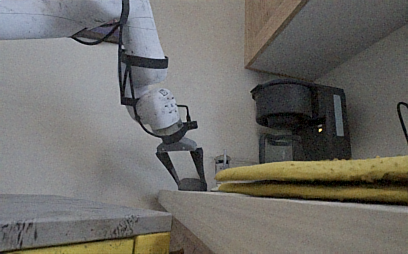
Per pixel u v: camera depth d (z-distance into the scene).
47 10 0.429
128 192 0.734
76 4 0.409
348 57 0.833
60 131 0.717
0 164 0.655
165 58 0.516
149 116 0.537
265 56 0.850
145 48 0.493
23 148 0.680
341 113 0.713
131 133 0.777
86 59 0.789
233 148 0.871
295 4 0.625
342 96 0.731
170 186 0.775
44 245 0.141
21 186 0.658
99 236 0.163
